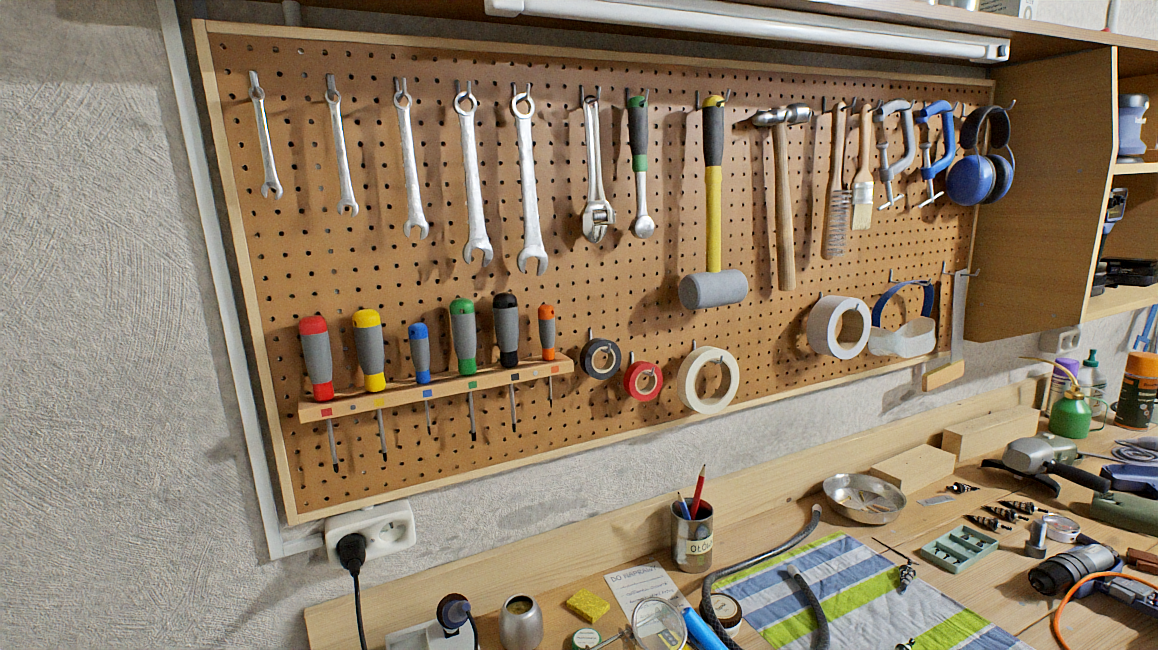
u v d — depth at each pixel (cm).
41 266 58.3
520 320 80.7
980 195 109.3
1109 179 104.6
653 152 84.6
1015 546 99.7
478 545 88.2
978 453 131.7
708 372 98.6
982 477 122.6
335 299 69.2
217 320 66.3
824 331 100.1
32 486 61.8
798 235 101.2
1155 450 130.6
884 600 88.0
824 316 100.5
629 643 70.4
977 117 107.6
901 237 113.9
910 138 102.7
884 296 109.3
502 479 87.7
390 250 70.8
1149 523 100.4
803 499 116.9
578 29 77.0
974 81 113.3
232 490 70.8
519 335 81.1
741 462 110.6
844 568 95.7
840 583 92.1
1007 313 122.8
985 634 80.8
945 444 131.5
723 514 107.9
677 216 88.9
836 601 88.2
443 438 79.3
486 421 81.6
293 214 65.3
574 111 77.7
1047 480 114.9
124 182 59.8
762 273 99.5
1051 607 85.4
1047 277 115.1
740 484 108.3
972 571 93.8
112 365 62.7
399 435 76.3
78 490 63.7
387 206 71.9
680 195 88.3
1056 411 140.0
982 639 79.9
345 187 63.9
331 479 73.5
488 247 72.2
